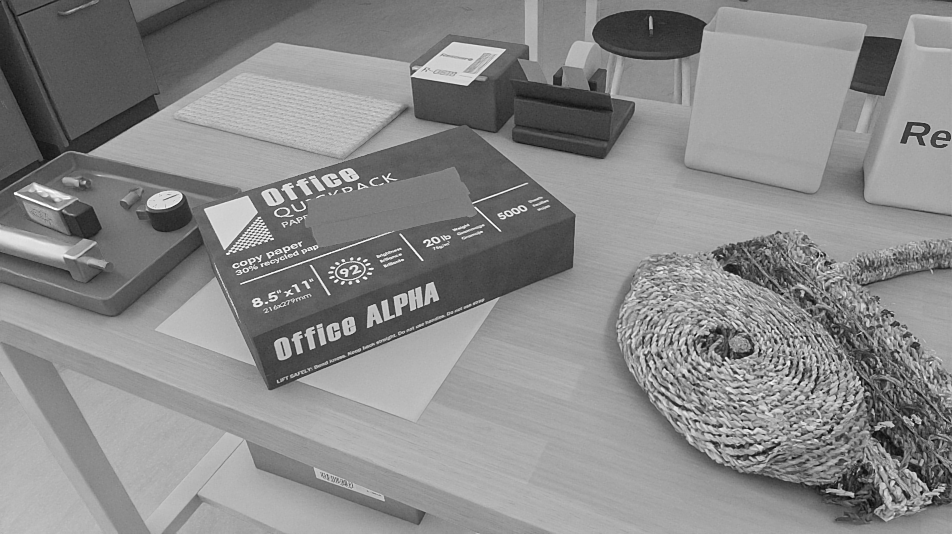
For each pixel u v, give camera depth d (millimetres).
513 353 623
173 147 934
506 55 929
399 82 1058
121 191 850
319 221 679
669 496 508
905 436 519
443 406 580
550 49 3288
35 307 697
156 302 695
